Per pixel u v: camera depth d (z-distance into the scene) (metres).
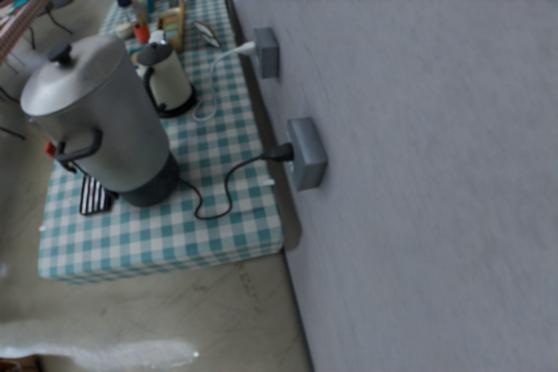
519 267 0.110
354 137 0.302
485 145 0.125
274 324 1.226
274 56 0.576
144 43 1.076
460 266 0.161
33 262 1.315
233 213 0.699
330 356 0.664
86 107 0.347
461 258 0.159
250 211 0.701
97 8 2.887
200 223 0.685
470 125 0.133
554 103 0.077
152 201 0.668
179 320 1.224
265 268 1.355
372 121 0.252
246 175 0.751
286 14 0.442
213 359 1.142
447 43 0.131
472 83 0.122
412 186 0.208
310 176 0.445
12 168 1.642
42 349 1.084
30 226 1.424
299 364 1.136
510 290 0.116
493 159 0.121
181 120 0.846
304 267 0.827
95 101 0.352
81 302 1.232
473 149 0.135
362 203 0.317
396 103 0.204
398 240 0.246
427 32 0.144
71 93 0.324
